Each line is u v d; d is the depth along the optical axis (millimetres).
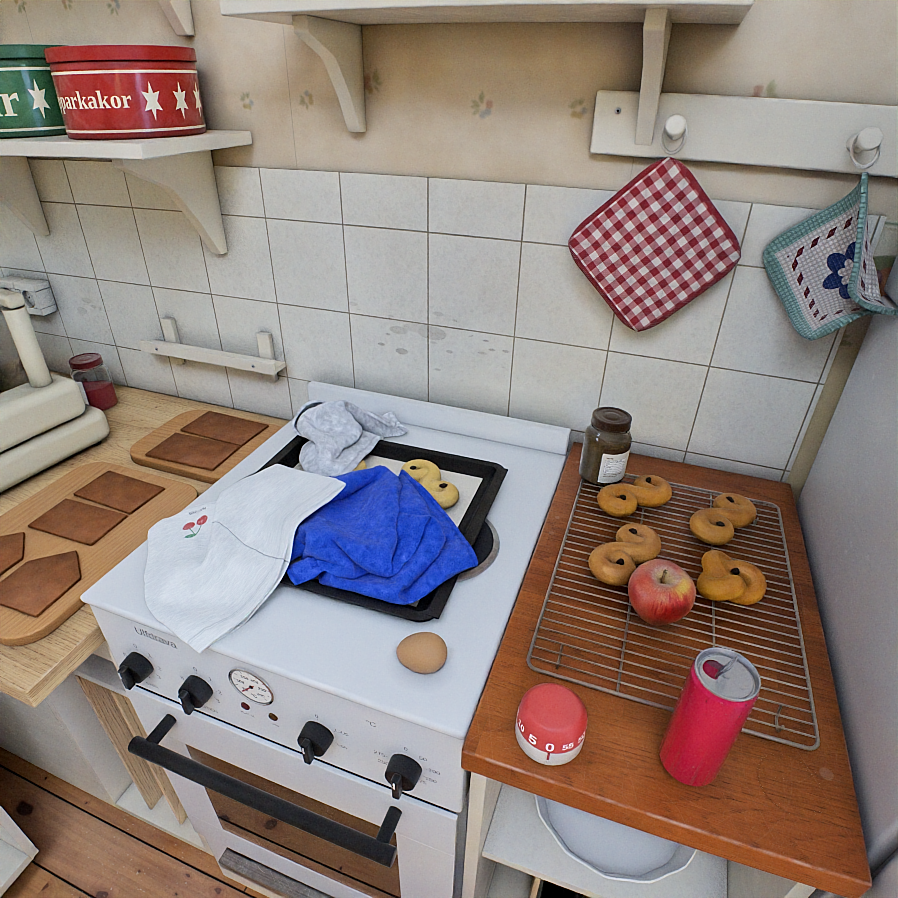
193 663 695
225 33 870
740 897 671
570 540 793
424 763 625
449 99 813
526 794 825
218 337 1176
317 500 741
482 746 543
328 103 873
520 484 916
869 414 681
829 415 852
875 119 647
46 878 1174
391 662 631
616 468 846
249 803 693
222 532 724
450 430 1042
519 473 942
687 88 712
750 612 687
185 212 966
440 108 824
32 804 1301
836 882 454
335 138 897
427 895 805
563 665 598
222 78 908
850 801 498
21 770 1367
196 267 1106
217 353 1132
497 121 807
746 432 901
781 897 561
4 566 809
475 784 639
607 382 940
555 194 823
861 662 570
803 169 712
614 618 653
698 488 867
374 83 836
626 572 685
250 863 996
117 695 936
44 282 1256
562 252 861
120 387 1341
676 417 929
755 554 774
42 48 822
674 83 714
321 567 688
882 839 461
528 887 1091
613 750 541
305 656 636
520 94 780
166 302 1177
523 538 808
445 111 823
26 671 690
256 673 652
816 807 495
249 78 894
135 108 773
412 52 798
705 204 734
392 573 683
